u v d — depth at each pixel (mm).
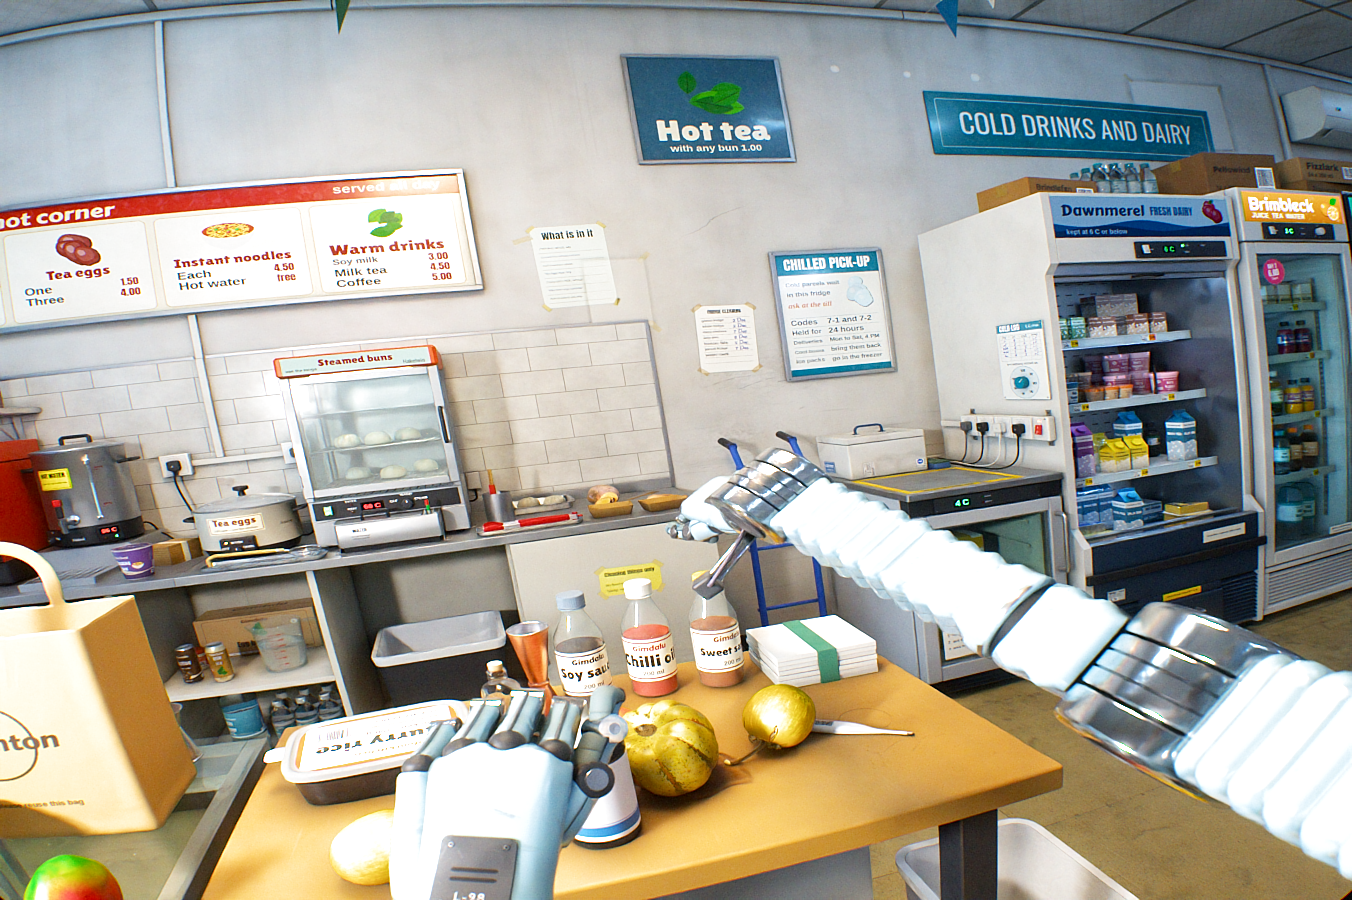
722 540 2684
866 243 2719
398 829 326
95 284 2102
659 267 2540
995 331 2418
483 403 2431
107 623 612
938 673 2186
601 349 2510
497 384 2437
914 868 999
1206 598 2358
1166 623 314
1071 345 2402
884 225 2731
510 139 2381
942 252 2595
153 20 2048
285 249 2232
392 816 522
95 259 2095
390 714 746
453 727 397
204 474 2241
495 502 2156
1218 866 1284
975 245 2421
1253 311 2335
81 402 2132
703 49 2507
